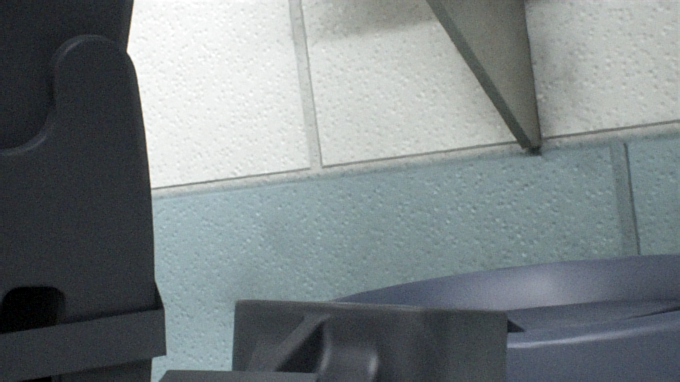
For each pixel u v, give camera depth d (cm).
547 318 52.2
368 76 74.6
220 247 81.6
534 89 69.1
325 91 76.3
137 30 83.6
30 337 12.9
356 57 74.9
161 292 84.7
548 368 36.9
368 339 22.0
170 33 82.2
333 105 76.0
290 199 78.4
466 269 72.3
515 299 56.4
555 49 68.2
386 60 73.8
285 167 78.3
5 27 12.6
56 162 12.8
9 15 12.6
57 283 13.1
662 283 53.6
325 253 77.4
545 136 69.0
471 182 71.6
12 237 12.8
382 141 74.5
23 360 13.0
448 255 72.9
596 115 67.3
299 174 77.8
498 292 56.7
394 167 74.2
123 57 12.9
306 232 78.0
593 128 67.5
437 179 72.8
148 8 82.9
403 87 73.4
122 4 13.3
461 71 71.3
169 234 83.8
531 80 68.5
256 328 23.2
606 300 55.0
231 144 80.4
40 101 12.9
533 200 69.7
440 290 56.5
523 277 56.9
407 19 72.8
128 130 13.1
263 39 78.3
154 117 83.5
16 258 12.8
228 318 81.9
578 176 68.2
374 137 74.7
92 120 12.9
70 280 13.1
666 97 65.2
